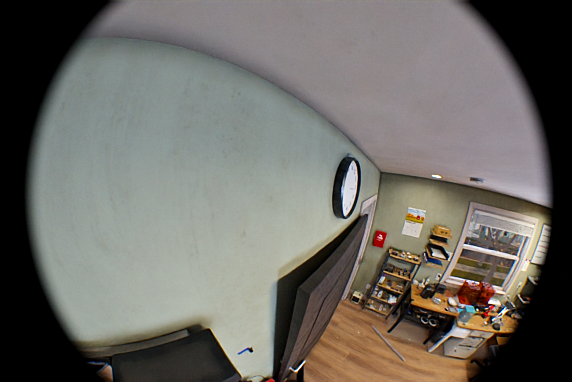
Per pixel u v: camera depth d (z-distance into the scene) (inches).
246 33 3.41
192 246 6.21
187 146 5.35
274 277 12.13
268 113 8.50
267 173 9.50
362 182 32.14
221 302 7.84
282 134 9.84
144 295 3.71
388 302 53.74
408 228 57.40
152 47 2.07
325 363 32.52
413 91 5.19
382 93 6.84
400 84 5.17
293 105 10.06
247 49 4.52
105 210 2.56
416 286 45.74
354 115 11.67
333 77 6.64
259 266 10.38
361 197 33.95
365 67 4.95
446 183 41.22
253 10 2.16
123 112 2.50
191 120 5.15
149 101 3.29
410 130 10.89
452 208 38.85
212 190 6.80
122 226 3.26
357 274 79.51
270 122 8.80
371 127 13.61
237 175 7.82
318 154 14.01
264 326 12.51
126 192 3.39
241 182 8.11
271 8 2.14
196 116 5.27
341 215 19.28
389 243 65.41
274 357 18.01
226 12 2.01
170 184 5.05
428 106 5.77
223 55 4.69
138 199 3.89
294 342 11.23
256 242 9.78
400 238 60.72
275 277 12.25
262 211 9.75
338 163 18.34
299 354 18.19
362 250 68.92
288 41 4.07
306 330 13.07
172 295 5.08
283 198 11.17
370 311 62.28
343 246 17.74
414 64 3.17
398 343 32.42
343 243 18.65
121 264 3.00
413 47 2.27
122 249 3.17
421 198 52.21
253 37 3.72
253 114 7.69
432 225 47.28
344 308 68.89
